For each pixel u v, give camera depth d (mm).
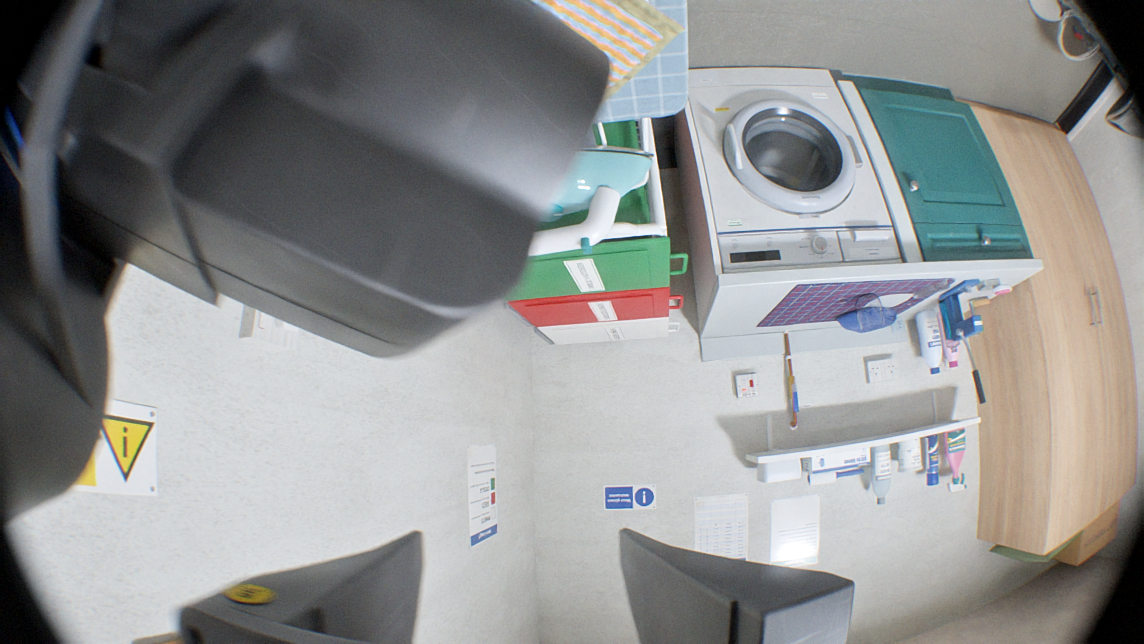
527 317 1307
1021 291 958
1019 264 827
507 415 1424
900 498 1277
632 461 1571
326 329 62
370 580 71
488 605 1066
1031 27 588
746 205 1164
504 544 1258
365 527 646
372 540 656
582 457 1614
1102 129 605
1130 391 580
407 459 818
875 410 1400
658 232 805
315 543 518
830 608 51
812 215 1112
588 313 1263
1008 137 1021
